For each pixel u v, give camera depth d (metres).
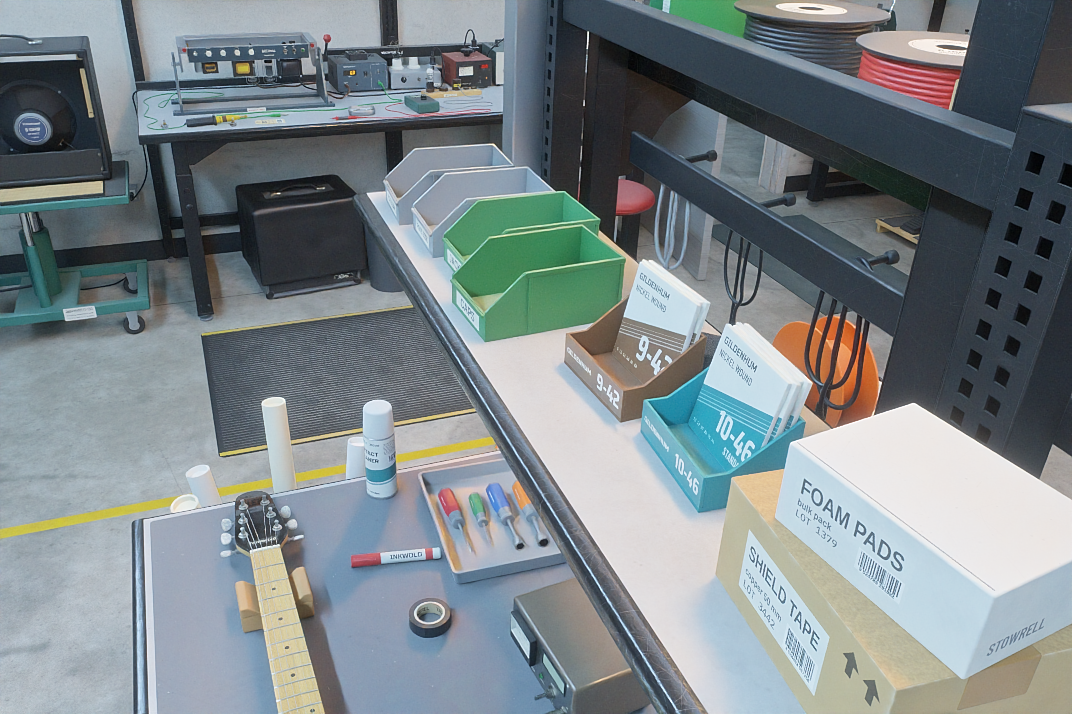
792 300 4.152
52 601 2.397
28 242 3.418
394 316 3.871
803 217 5.084
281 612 1.262
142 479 2.857
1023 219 0.635
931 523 0.506
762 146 6.285
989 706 0.515
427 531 1.501
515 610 1.247
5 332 3.647
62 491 2.793
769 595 0.603
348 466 2.005
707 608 0.652
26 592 2.422
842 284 1.008
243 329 3.725
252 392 3.309
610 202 1.499
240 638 1.289
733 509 0.640
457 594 1.378
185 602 1.345
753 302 4.120
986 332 0.715
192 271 3.656
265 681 1.226
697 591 0.667
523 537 1.490
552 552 1.461
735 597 0.653
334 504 1.553
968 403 0.707
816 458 0.557
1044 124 0.609
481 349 0.971
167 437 3.058
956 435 0.584
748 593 0.632
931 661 0.498
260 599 1.283
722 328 3.887
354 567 1.422
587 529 0.723
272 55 3.577
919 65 0.937
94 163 3.470
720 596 0.663
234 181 4.263
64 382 3.336
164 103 3.692
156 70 3.926
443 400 3.307
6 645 2.265
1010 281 0.653
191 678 1.226
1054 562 0.481
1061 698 0.534
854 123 0.790
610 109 1.421
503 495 1.540
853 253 4.652
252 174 4.278
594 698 1.139
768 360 0.752
